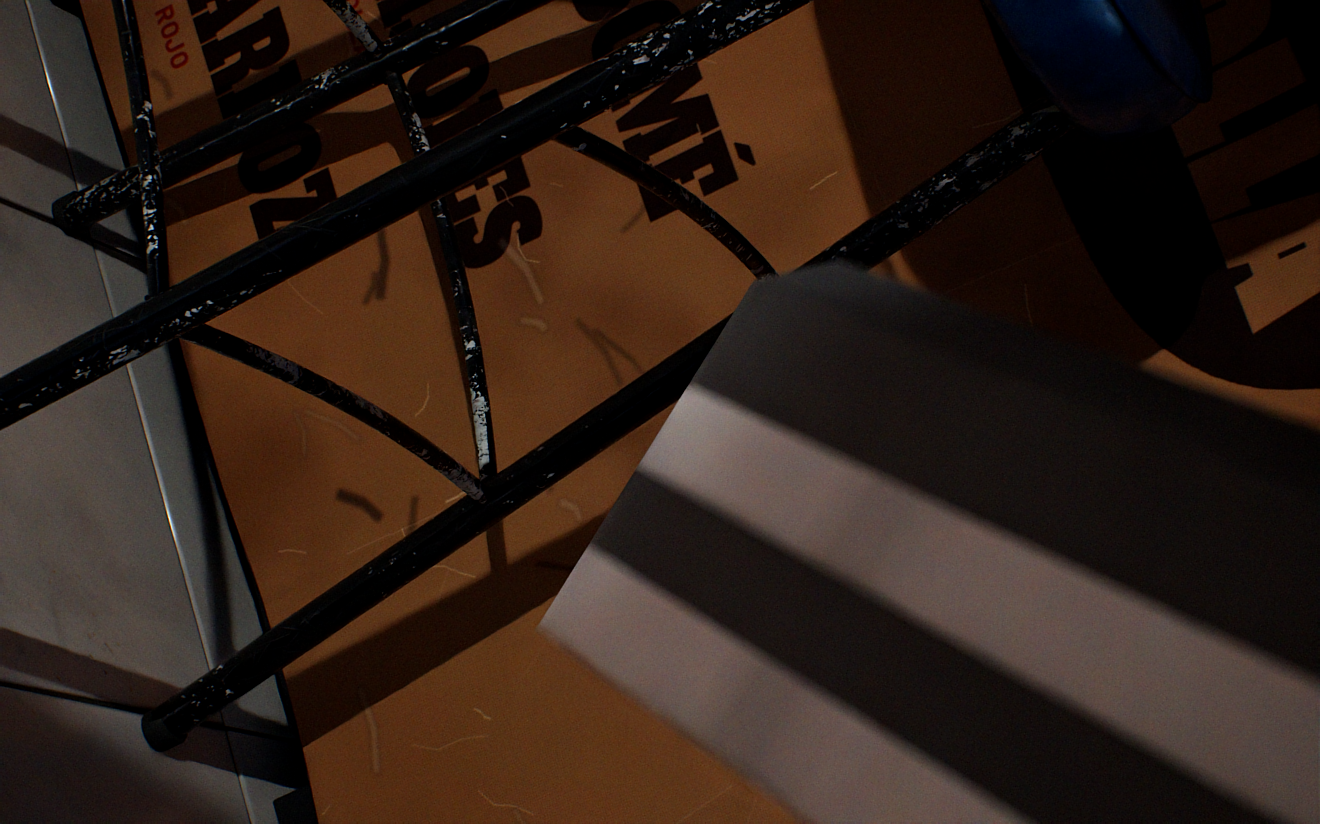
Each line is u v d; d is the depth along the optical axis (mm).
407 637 2024
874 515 91
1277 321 1835
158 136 2165
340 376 2072
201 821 1970
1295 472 78
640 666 97
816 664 90
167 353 2185
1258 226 1850
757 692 91
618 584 101
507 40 2065
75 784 1861
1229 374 1840
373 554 2045
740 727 91
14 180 2097
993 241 1916
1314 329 1825
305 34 2136
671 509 101
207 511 2142
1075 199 1900
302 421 2076
